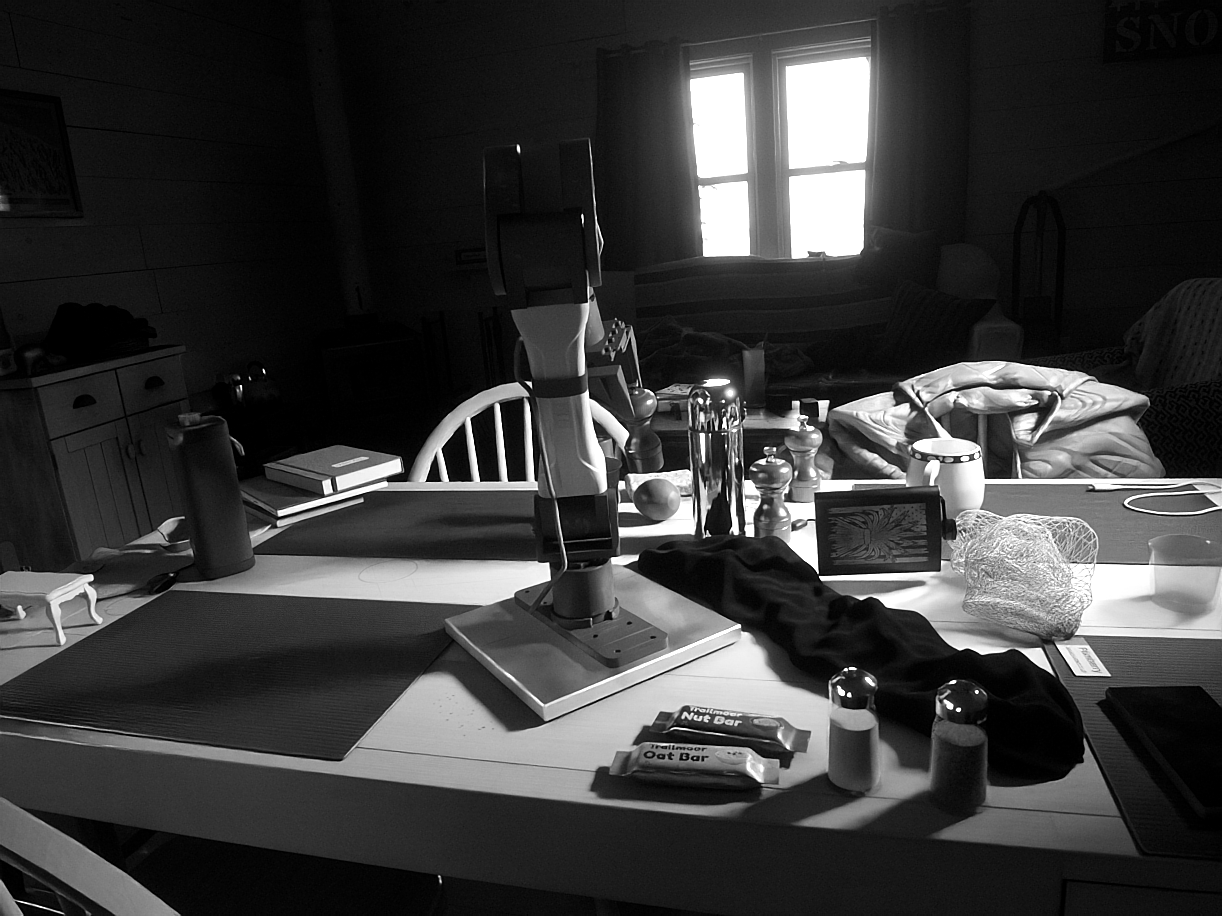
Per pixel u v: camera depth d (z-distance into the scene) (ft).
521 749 2.215
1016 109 13.217
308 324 15.983
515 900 4.954
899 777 1.968
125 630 3.160
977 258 12.830
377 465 4.481
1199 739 1.924
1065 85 12.947
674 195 14.875
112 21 11.513
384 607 3.171
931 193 13.705
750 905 1.934
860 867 1.828
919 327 12.015
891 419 4.260
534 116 15.270
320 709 2.483
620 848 1.987
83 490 9.344
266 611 3.228
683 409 10.075
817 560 3.054
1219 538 3.104
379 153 16.258
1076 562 3.024
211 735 2.391
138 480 10.148
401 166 16.212
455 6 15.099
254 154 14.471
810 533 3.558
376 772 2.166
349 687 2.598
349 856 2.239
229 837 2.348
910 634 2.459
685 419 9.661
